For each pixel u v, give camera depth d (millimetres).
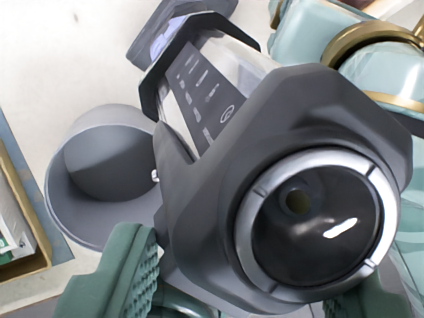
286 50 301
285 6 325
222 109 144
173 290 811
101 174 454
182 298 805
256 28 436
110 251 124
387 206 103
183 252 111
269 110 105
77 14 408
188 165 126
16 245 396
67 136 379
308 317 1671
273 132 104
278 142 100
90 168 451
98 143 445
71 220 399
